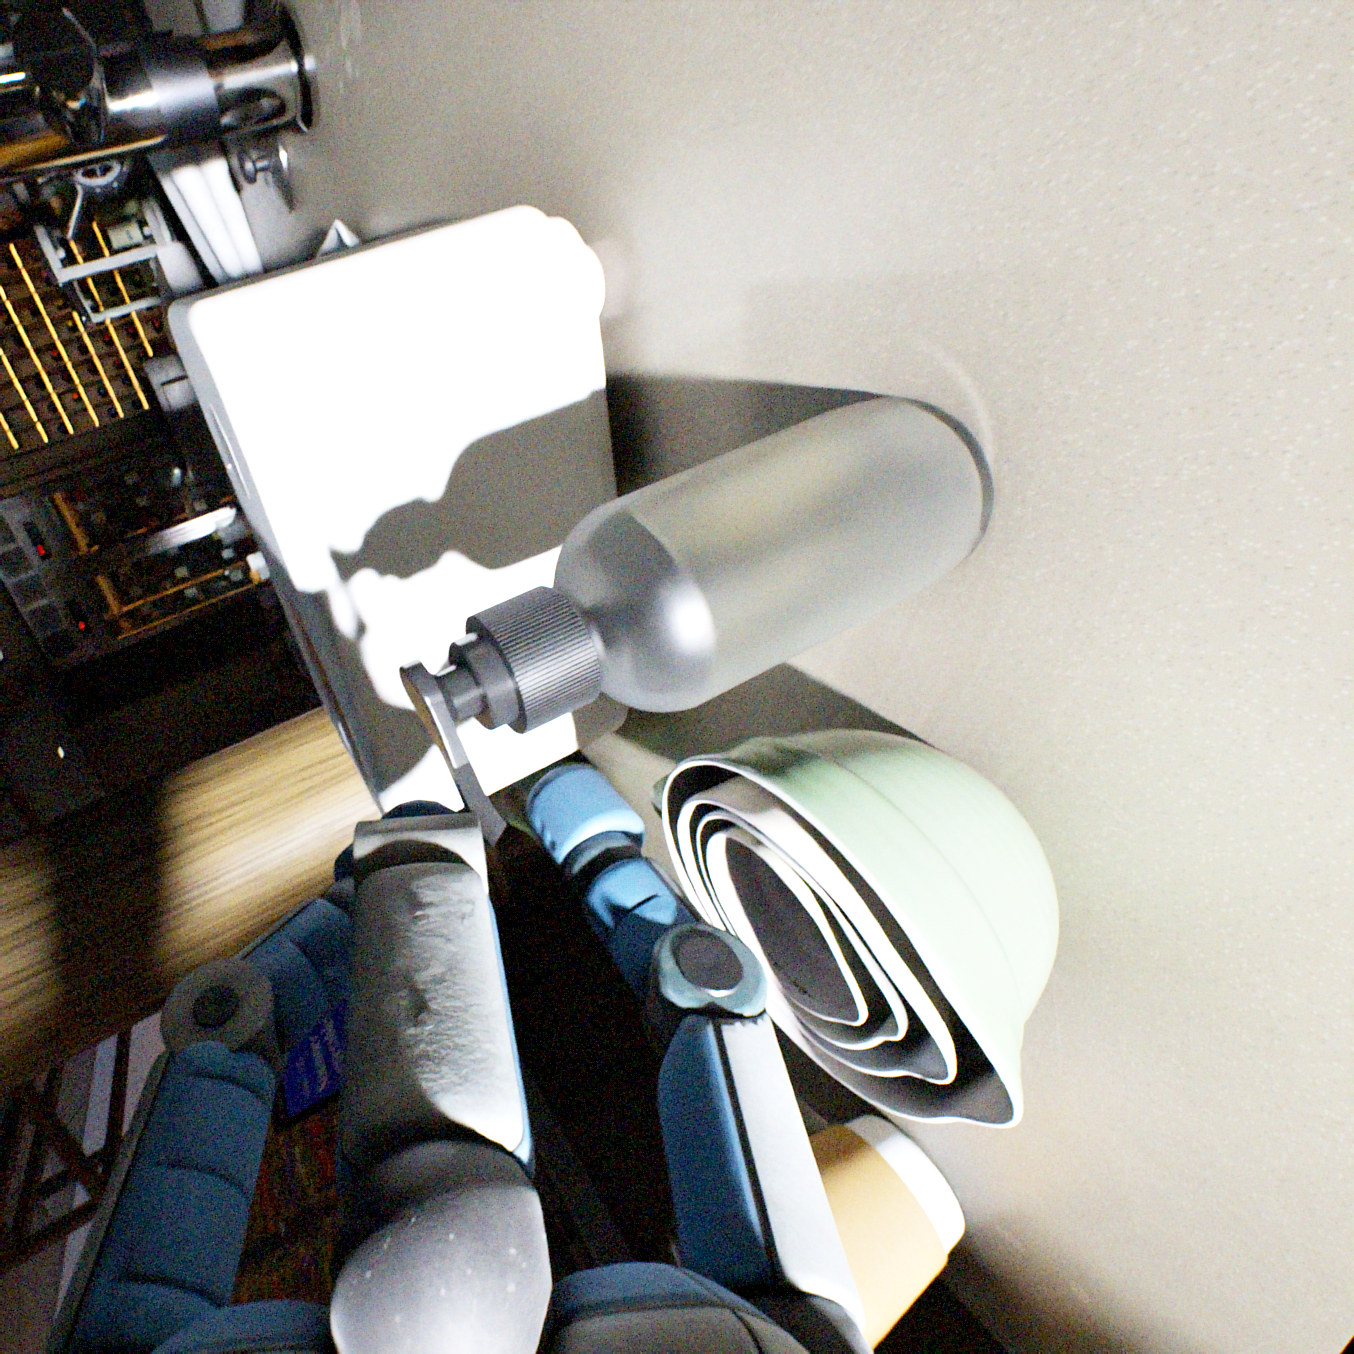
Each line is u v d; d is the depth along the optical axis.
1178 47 0.112
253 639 5.927
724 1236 0.103
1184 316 0.122
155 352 5.329
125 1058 2.727
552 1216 2.091
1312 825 0.135
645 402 0.260
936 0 0.136
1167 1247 0.205
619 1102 2.070
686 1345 0.063
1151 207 0.121
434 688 0.143
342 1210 0.071
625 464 0.287
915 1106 0.177
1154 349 0.127
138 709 5.386
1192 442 0.127
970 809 0.169
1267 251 0.112
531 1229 0.068
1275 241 0.110
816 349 0.186
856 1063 0.190
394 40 0.319
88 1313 0.098
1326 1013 0.146
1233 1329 0.197
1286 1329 0.182
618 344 0.260
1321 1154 0.158
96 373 5.099
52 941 0.857
